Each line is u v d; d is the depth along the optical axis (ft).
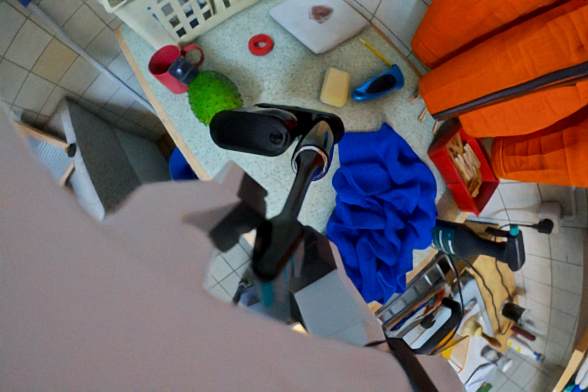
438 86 0.931
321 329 0.189
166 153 4.224
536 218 1.087
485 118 0.893
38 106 1.187
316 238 0.220
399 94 1.483
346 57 1.470
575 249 0.643
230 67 1.429
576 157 0.378
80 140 1.579
